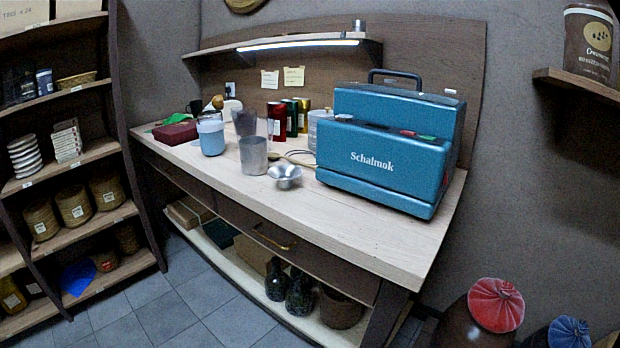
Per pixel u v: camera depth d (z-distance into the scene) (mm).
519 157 637
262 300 1047
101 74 1119
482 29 566
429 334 960
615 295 369
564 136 455
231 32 1308
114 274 1176
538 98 531
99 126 1213
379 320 510
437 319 1031
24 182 666
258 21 1181
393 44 792
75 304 1019
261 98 1325
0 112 494
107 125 1254
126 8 1070
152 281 1334
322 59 1007
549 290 615
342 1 864
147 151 1286
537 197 617
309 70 1070
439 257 960
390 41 795
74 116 1048
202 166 791
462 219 849
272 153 856
